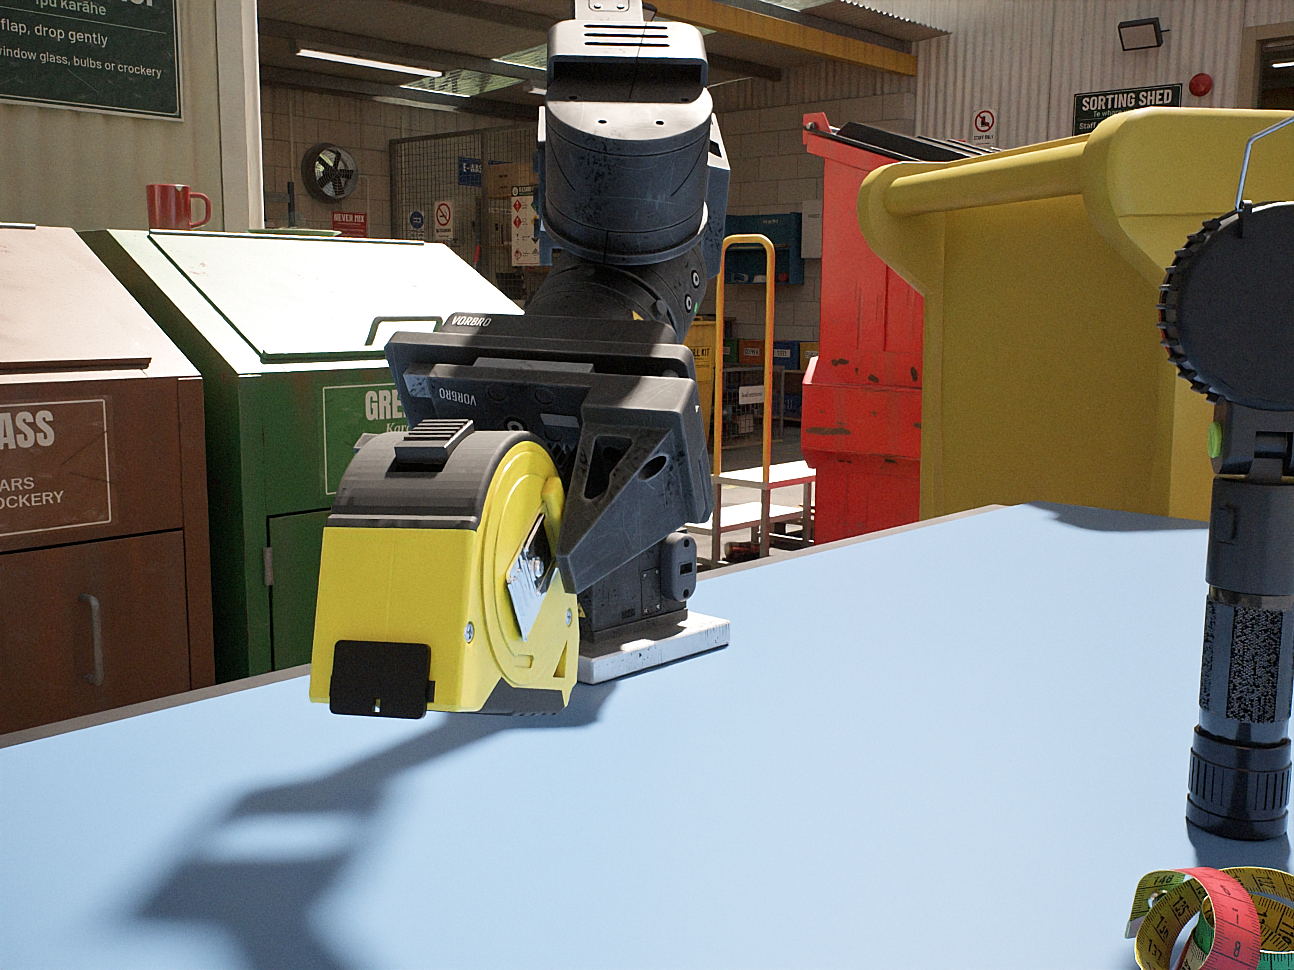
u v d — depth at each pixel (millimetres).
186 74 3226
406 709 328
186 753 699
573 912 523
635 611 886
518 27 8522
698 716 767
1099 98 8963
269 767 679
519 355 414
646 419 381
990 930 512
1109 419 1884
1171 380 1709
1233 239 562
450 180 10201
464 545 334
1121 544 1313
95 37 3040
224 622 2099
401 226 10845
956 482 2356
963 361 2308
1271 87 12430
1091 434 1930
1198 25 8487
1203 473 1732
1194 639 950
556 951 492
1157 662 890
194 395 1939
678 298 471
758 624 982
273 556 2065
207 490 2092
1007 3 9358
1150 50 8709
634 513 386
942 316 2376
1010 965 485
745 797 645
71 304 1967
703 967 482
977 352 2257
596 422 388
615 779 667
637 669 854
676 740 726
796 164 10558
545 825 609
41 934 502
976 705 793
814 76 10441
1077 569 1191
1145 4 8711
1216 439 587
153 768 676
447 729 741
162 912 520
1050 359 2030
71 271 2054
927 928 513
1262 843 596
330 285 2373
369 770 676
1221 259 564
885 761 696
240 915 518
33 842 585
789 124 10565
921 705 792
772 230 10768
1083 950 497
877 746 719
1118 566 1206
